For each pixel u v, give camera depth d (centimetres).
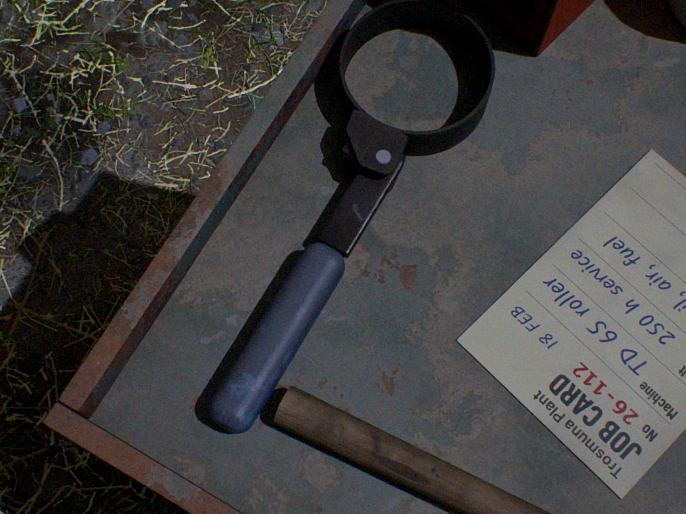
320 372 45.1
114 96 140.0
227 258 46.9
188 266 46.2
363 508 43.0
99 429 42.0
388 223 47.6
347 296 46.3
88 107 139.4
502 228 47.6
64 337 127.9
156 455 43.7
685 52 51.0
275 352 43.1
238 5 145.3
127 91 140.3
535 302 46.2
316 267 44.4
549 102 49.9
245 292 46.4
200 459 43.7
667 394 44.7
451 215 47.8
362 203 46.2
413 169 48.6
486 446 44.0
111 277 130.7
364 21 48.8
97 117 138.8
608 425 44.2
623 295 46.3
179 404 44.5
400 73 50.5
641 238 47.3
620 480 43.4
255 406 42.6
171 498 41.0
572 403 44.5
